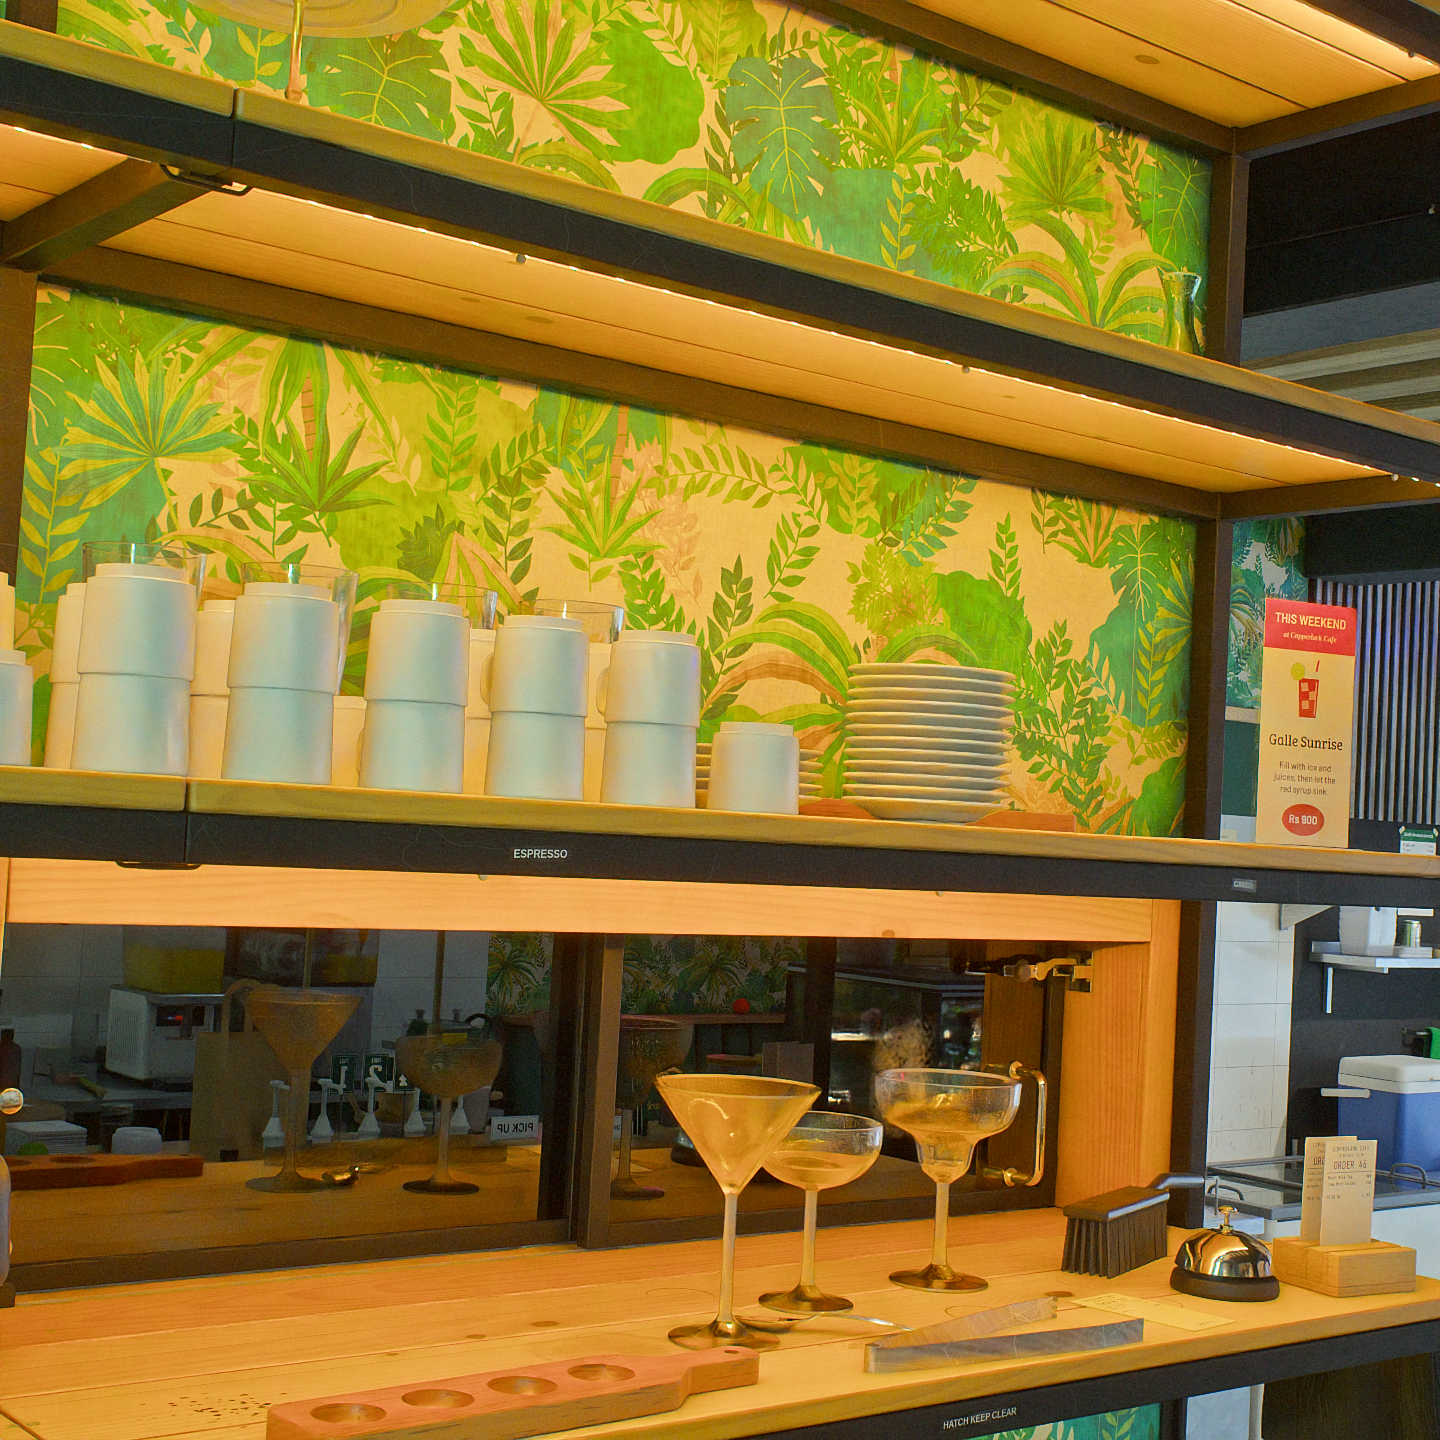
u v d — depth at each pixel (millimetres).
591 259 1213
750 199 1711
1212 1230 1702
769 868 1289
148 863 1070
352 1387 1273
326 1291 1523
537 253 1205
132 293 1354
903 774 1428
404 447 1513
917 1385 1363
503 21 1567
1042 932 1899
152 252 1349
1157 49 1848
